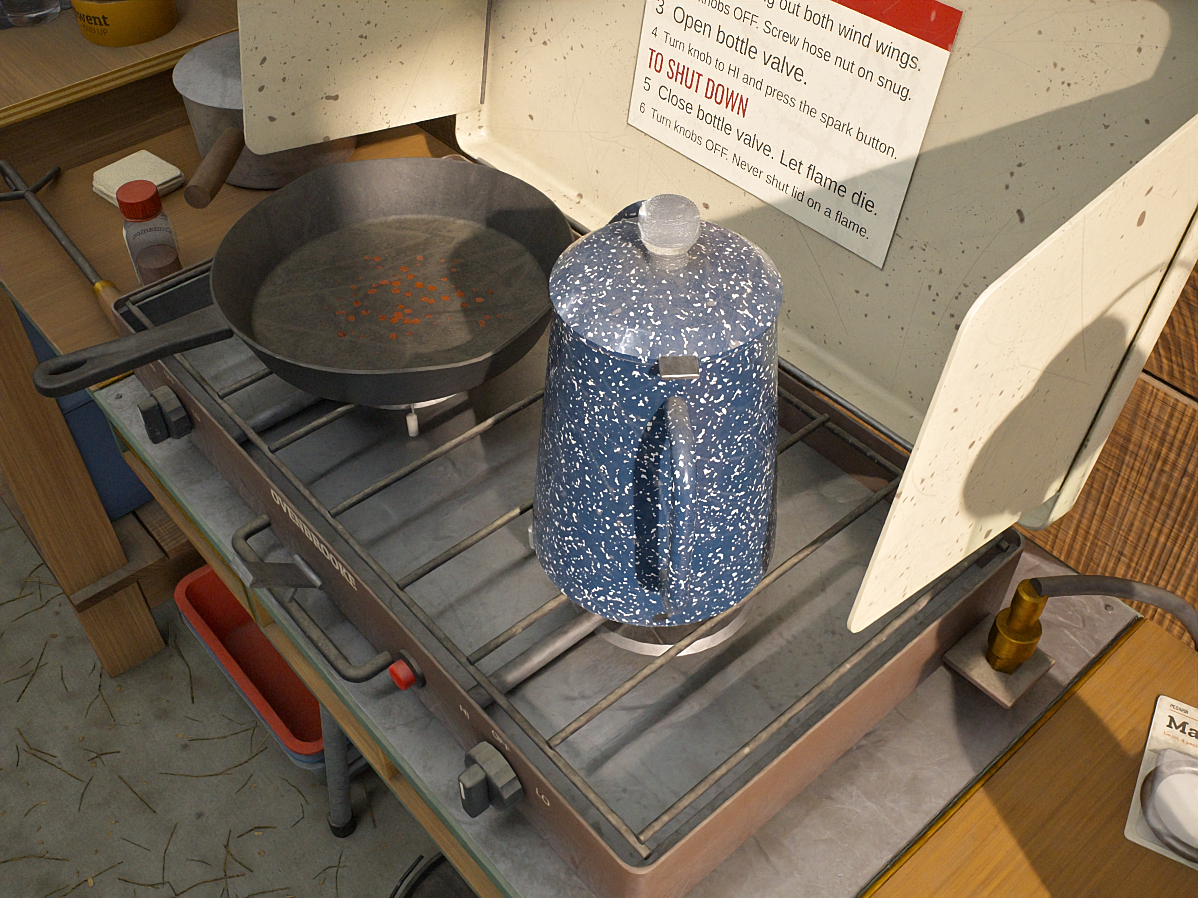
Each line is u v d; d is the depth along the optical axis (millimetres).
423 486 810
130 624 1675
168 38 1251
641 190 920
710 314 547
